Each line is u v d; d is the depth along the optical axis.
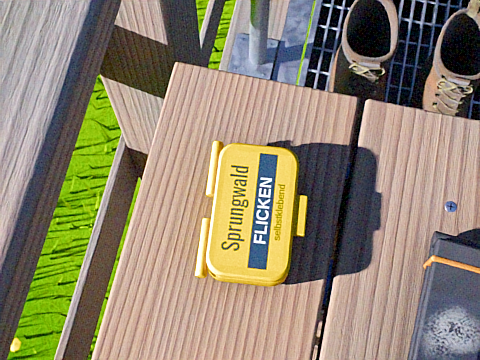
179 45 0.564
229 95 0.491
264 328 0.438
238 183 0.446
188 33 0.591
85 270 0.714
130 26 0.522
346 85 1.249
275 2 1.445
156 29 0.518
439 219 0.461
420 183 0.469
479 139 0.479
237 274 0.427
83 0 0.283
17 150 0.262
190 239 0.457
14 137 0.263
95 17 0.283
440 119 0.484
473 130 0.482
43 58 0.274
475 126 0.482
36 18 0.280
